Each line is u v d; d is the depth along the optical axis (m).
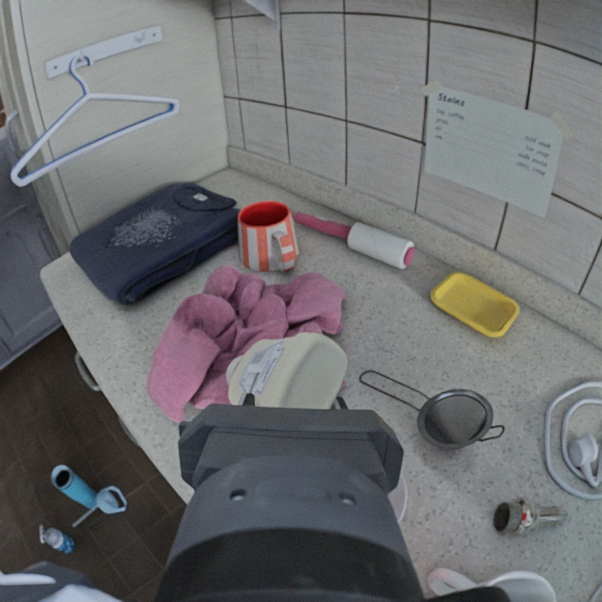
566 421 0.418
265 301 0.541
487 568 0.308
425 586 0.304
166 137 0.806
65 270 0.698
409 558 0.105
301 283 0.565
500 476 0.386
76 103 0.583
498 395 0.467
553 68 0.367
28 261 1.461
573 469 0.369
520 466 0.391
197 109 0.826
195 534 0.101
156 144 0.797
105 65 0.606
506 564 0.307
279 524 0.097
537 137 0.441
